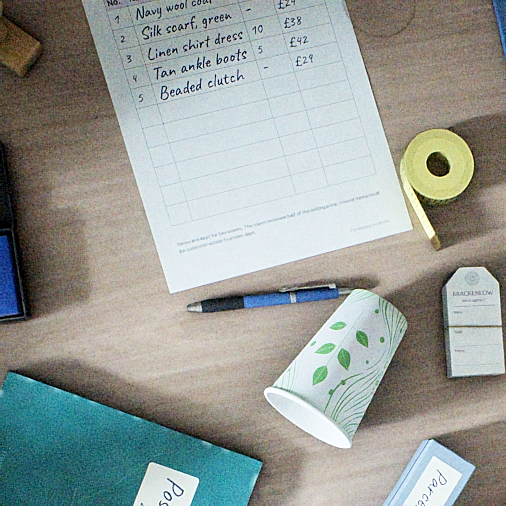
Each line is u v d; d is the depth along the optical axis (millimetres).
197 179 712
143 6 709
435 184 722
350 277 727
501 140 748
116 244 702
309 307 722
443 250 739
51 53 699
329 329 673
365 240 729
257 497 713
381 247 732
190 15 714
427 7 742
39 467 678
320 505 720
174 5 713
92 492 683
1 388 688
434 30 742
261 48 721
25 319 683
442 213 739
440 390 736
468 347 721
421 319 735
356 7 733
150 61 709
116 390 700
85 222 699
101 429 685
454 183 725
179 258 708
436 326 736
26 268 693
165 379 705
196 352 709
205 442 695
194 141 712
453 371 718
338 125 729
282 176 721
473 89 745
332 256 726
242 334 714
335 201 727
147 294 705
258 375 715
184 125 711
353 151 730
